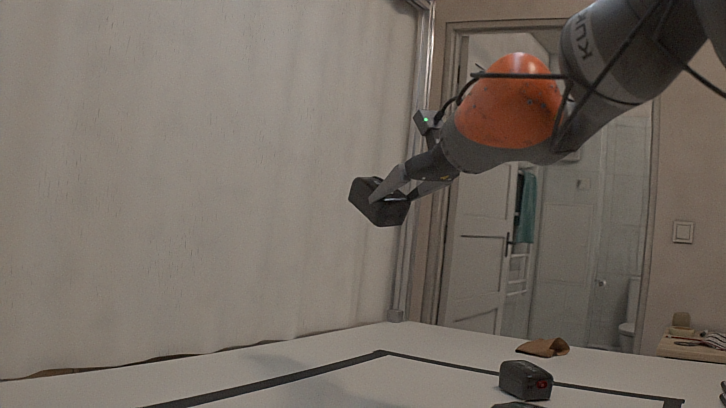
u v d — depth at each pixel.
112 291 1.074
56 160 0.977
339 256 1.715
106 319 1.065
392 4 1.883
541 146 0.849
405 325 1.871
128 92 1.085
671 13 0.593
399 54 1.932
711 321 2.239
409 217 1.951
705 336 2.104
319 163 1.611
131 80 1.088
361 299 1.859
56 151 0.975
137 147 1.104
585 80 0.700
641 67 0.647
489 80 0.842
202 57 1.240
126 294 1.098
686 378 1.303
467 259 3.232
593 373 1.354
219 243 1.294
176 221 1.216
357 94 1.751
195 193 1.255
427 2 1.970
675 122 2.388
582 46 0.689
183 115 1.209
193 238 1.256
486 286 3.534
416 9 2.011
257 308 1.427
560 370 1.378
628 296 4.643
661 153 2.413
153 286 1.162
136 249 1.117
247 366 1.211
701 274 2.282
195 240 1.259
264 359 1.285
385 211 1.097
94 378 0.982
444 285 3.013
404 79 1.952
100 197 1.054
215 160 1.284
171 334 1.219
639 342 2.403
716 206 2.272
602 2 0.680
